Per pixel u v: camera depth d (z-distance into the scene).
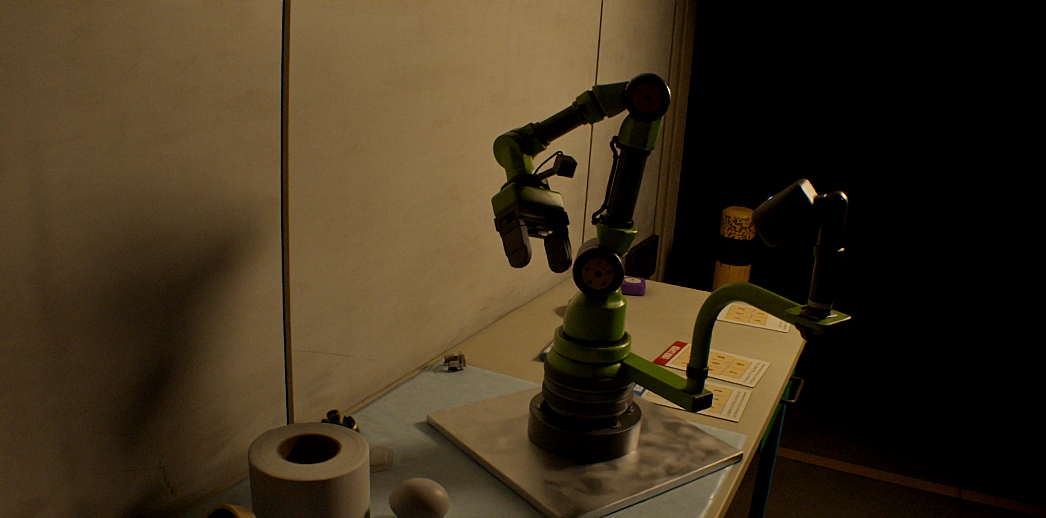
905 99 6.131
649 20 2.481
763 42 6.148
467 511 1.114
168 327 1.014
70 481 0.903
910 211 6.310
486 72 1.639
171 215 0.987
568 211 2.166
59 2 0.783
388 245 1.442
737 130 6.398
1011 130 5.835
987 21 5.728
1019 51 5.667
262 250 1.152
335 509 0.989
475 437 1.286
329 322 1.327
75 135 0.837
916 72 6.038
